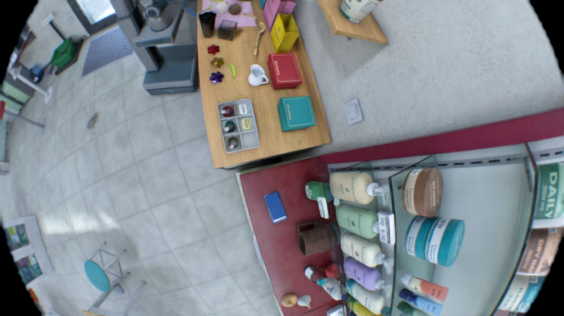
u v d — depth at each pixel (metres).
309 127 0.877
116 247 1.145
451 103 0.291
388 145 0.463
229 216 1.567
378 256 0.382
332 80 0.726
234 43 0.797
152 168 1.384
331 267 0.803
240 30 0.812
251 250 1.594
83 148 1.101
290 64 0.797
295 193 0.828
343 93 0.683
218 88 0.760
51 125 0.855
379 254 0.386
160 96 1.446
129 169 1.302
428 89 0.344
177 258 1.364
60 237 0.780
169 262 1.330
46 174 0.785
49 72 0.698
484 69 0.176
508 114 0.145
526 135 0.090
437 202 0.251
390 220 0.278
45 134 0.793
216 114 0.750
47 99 0.776
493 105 0.180
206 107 0.738
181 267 1.362
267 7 0.780
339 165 0.789
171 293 1.274
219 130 0.749
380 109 0.527
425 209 0.236
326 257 0.850
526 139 0.091
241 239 1.577
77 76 1.036
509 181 0.149
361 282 0.434
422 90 0.362
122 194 1.252
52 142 0.869
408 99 0.414
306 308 0.790
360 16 0.336
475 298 0.162
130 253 1.197
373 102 0.548
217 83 0.760
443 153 0.301
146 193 1.343
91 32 1.019
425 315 0.199
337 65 0.665
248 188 0.766
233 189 1.602
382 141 0.551
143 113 1.382
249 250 1.588
